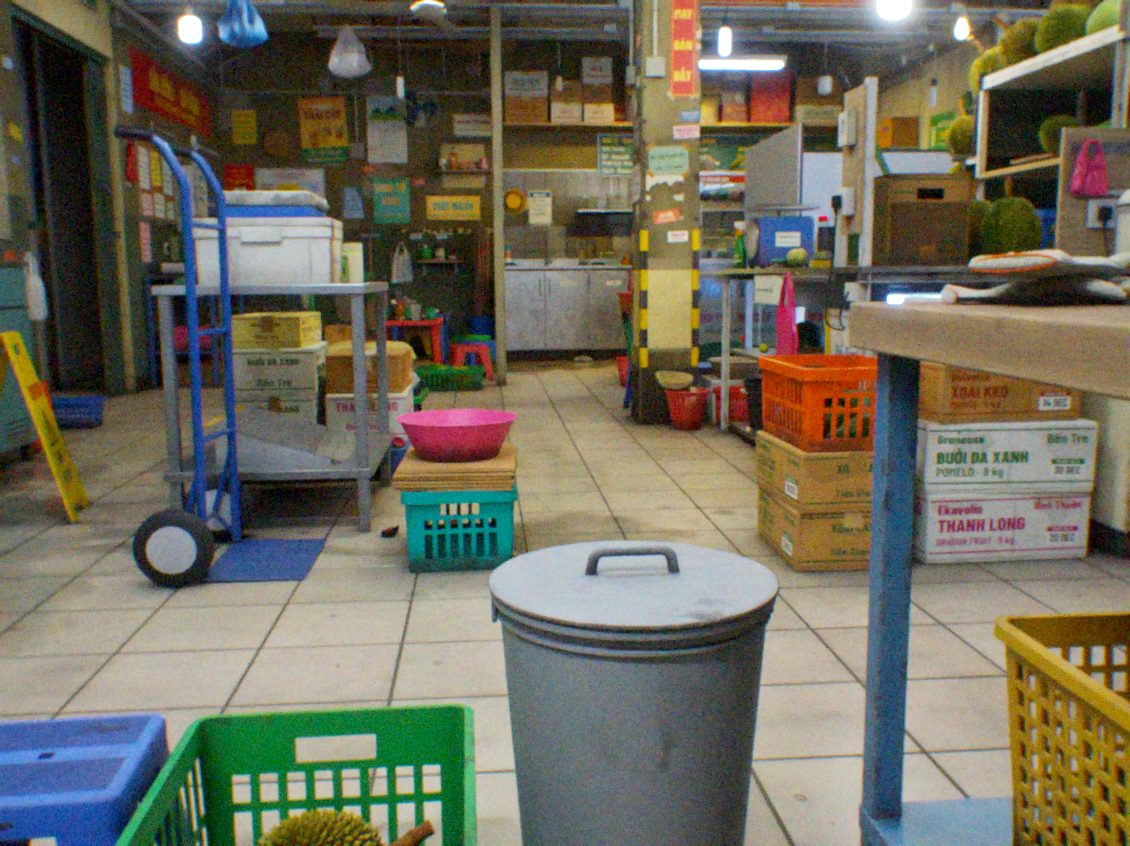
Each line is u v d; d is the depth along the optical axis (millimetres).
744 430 4776
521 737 1057
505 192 9758
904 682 1165
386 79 9542
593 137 9765
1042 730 1023
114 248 6871
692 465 4245
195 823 1495
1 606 2492
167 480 3103
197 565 2616
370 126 9589
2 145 5134
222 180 9557
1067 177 3067
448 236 9789
